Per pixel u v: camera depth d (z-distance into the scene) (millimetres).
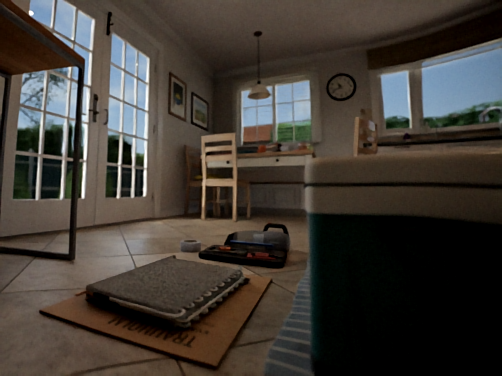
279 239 1493
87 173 2374
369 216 423
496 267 374
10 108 1801
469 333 380
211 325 654
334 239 442
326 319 437
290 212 3783
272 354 533
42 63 1362
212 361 506
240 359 526
